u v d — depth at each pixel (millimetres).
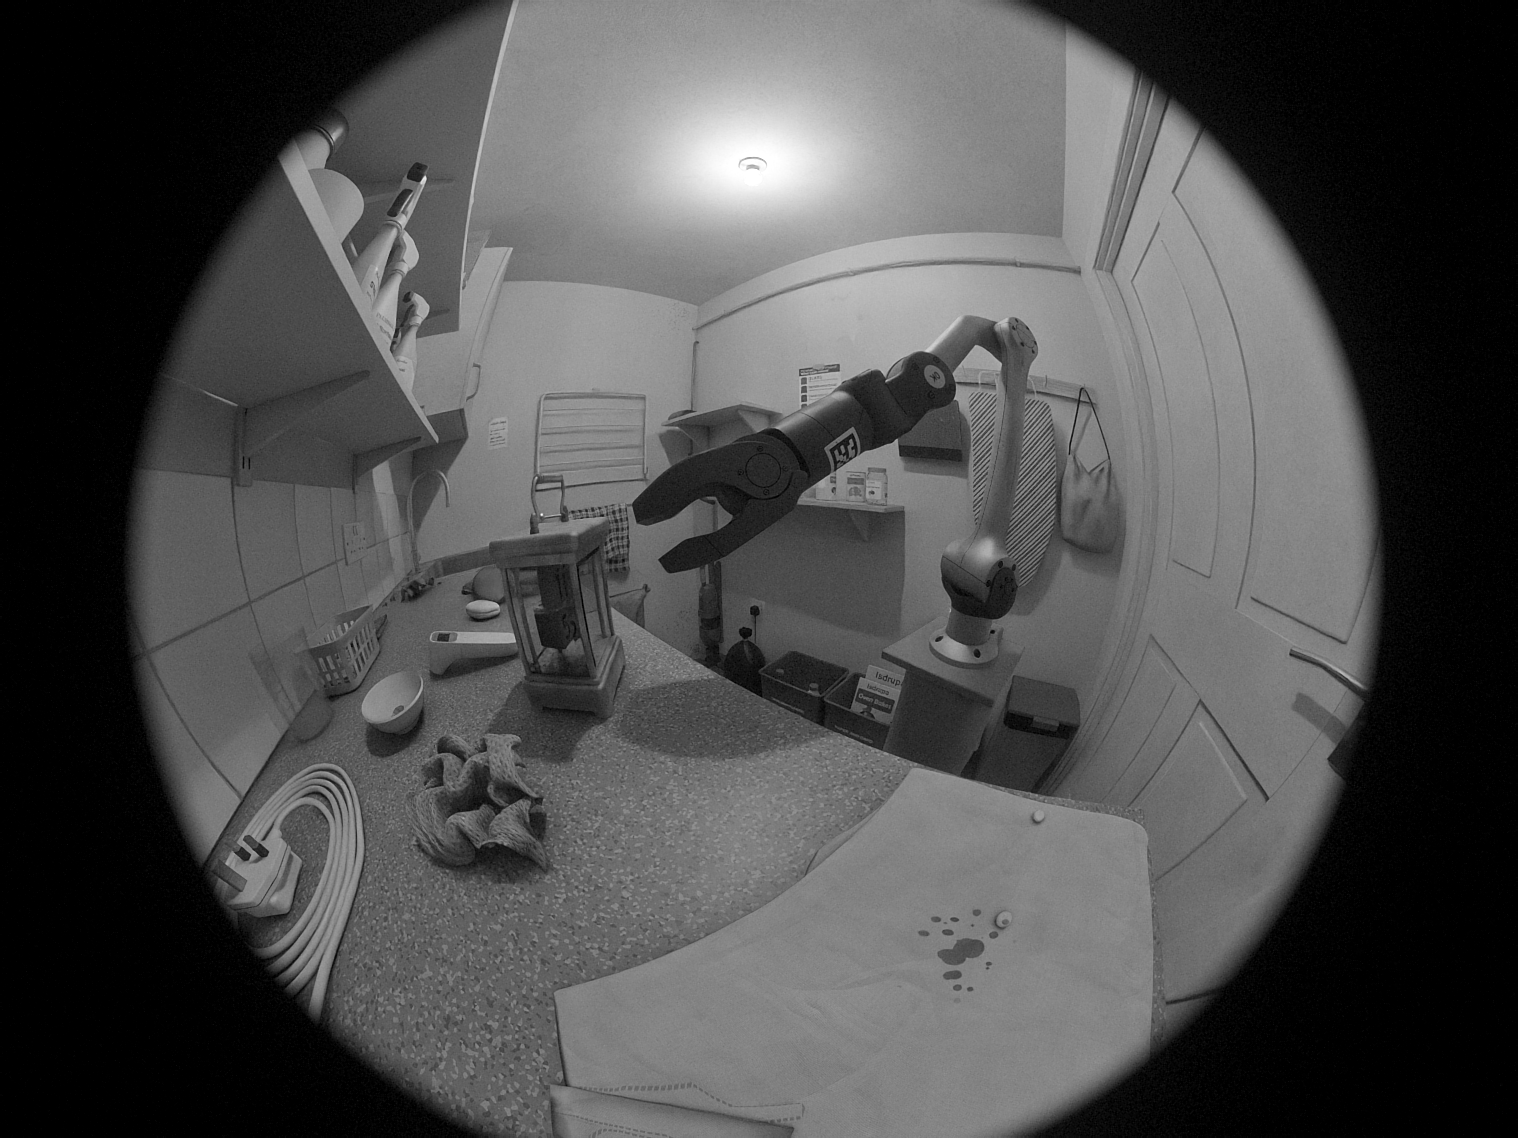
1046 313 444
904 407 268
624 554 1642
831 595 1429
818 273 1041
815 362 1222
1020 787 627
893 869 91
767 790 176
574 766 176
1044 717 587
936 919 50
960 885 66
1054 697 633
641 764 192
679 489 234
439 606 420
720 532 240
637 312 1346
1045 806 87
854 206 550
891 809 129
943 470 988
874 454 1163
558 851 100
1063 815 69
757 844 132
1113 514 481
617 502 1604
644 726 234
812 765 197
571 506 1417
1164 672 184
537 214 343
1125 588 444
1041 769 572
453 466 889
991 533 308
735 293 1395
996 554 293
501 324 807
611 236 688
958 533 998
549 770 164
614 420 1478
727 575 1868
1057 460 652
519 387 1036
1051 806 84
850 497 1158
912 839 106
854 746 212
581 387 1286
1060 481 663
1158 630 250
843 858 104
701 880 105
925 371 246
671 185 434
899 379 257
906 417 270
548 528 230
